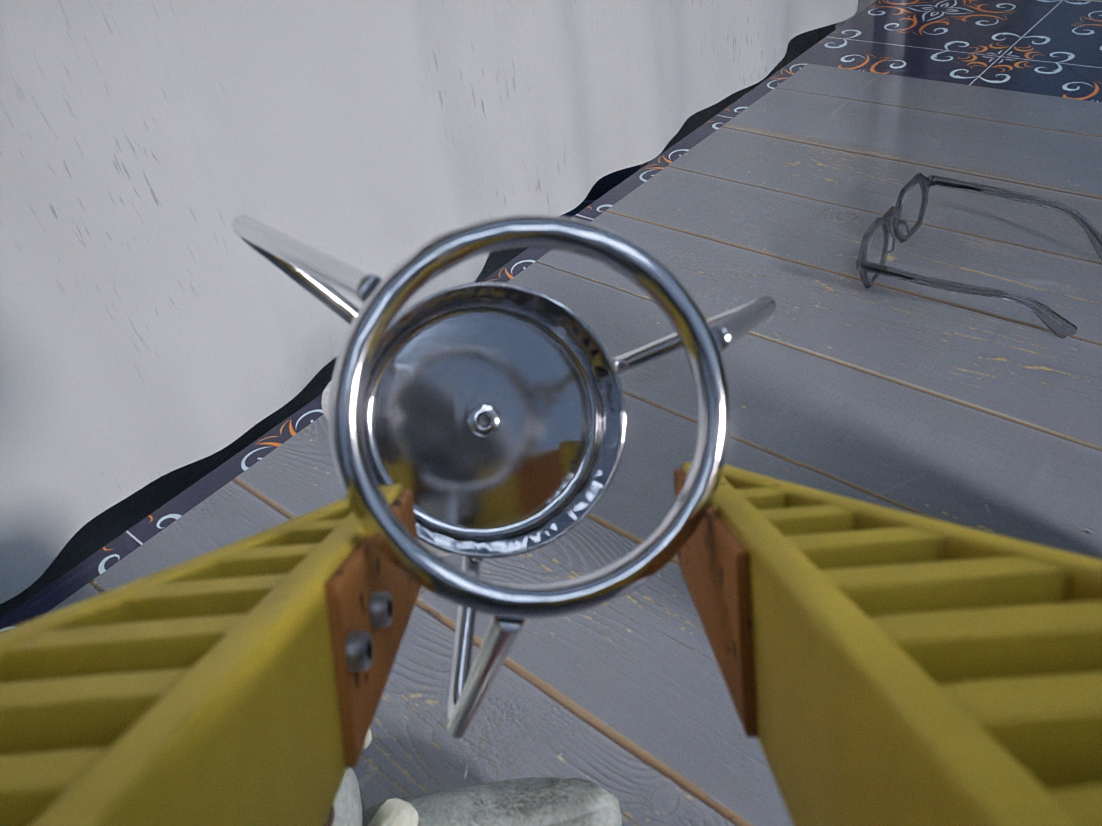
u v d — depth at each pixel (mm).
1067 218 737
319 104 641
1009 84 935
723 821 412
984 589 61
